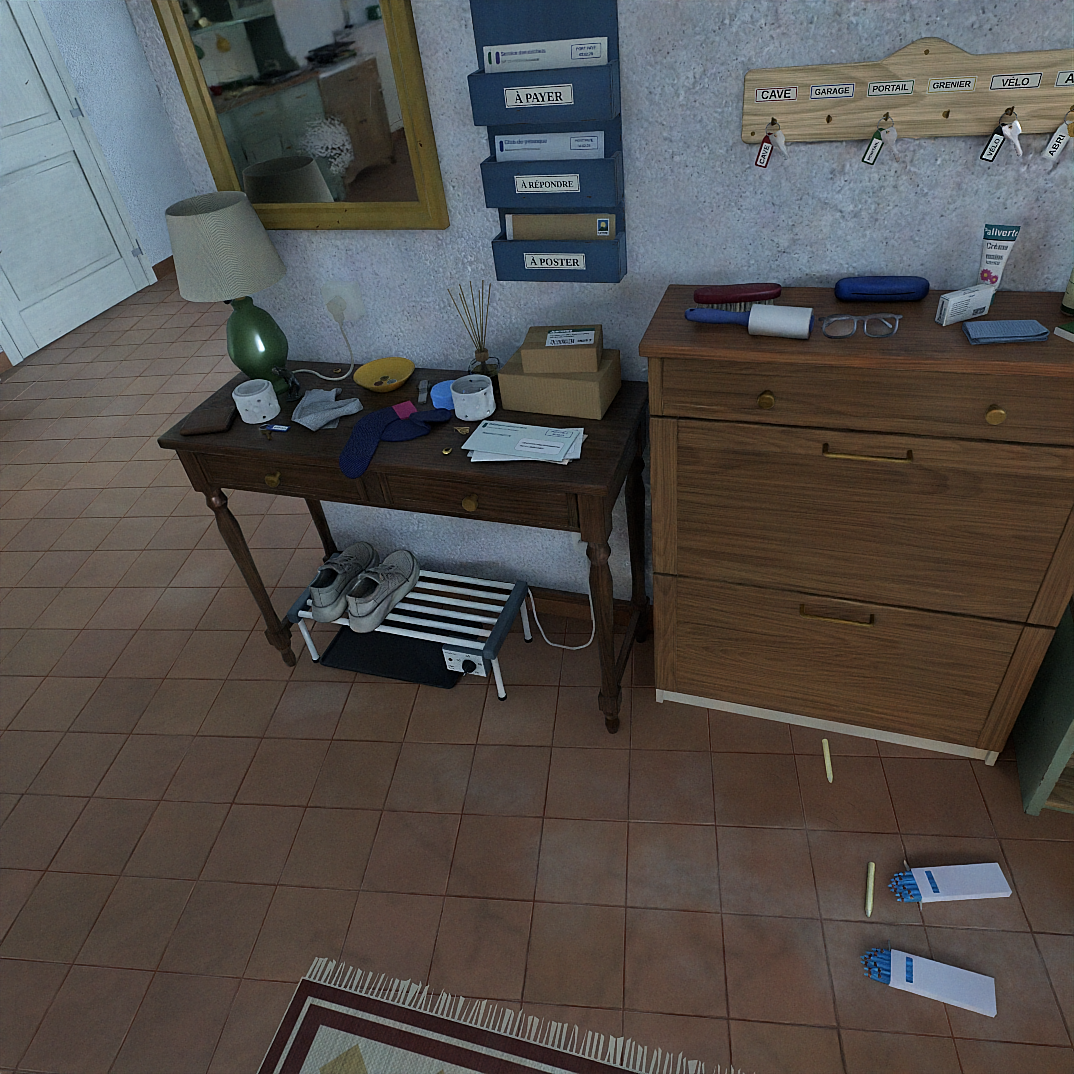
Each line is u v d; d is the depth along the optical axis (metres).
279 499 3.025
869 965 1.518
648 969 1.566
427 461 1.597
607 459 1.530
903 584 1.565
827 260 1.488
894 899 1.618
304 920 1.722
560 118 1.415
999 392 1.266
